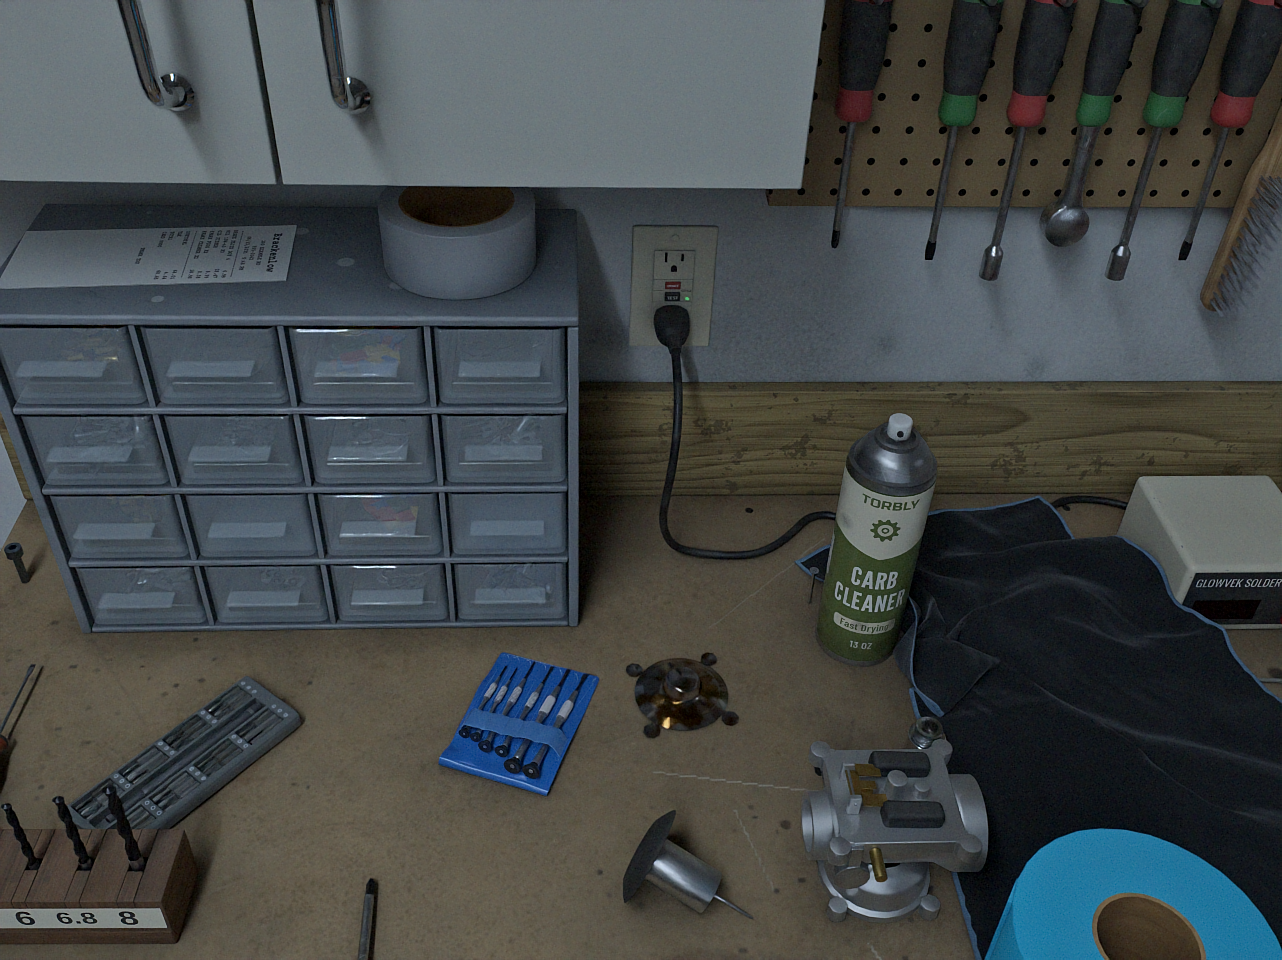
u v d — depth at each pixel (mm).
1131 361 1098
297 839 851
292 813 867
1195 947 524
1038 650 987
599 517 1122
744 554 1080
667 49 656
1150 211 1004
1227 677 990
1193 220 953
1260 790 886
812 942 803
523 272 854
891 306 1050
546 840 856
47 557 1059
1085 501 1156
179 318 812
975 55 855
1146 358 1097
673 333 1008
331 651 986
